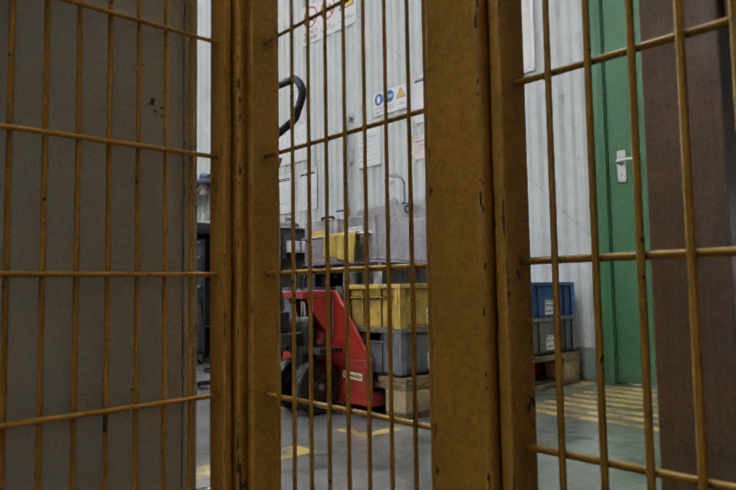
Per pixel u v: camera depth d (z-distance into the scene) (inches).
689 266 10.86
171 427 20.59
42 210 17.25
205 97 231.26
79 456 18.60
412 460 65.72
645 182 111.24
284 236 165.10
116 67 20.09
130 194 20.14
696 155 14.21
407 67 16.06
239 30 21.07
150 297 20.38
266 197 20.93
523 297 13.54
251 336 20.26
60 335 18.45
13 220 17.79
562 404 12.57
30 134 18.24
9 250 16.66
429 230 14.80
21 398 17.65
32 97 18.34
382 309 89.38
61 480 18.22
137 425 18.66
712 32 14.06
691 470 14.05
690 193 10.92
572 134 122.17
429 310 14.71
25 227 17.99
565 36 124.09
